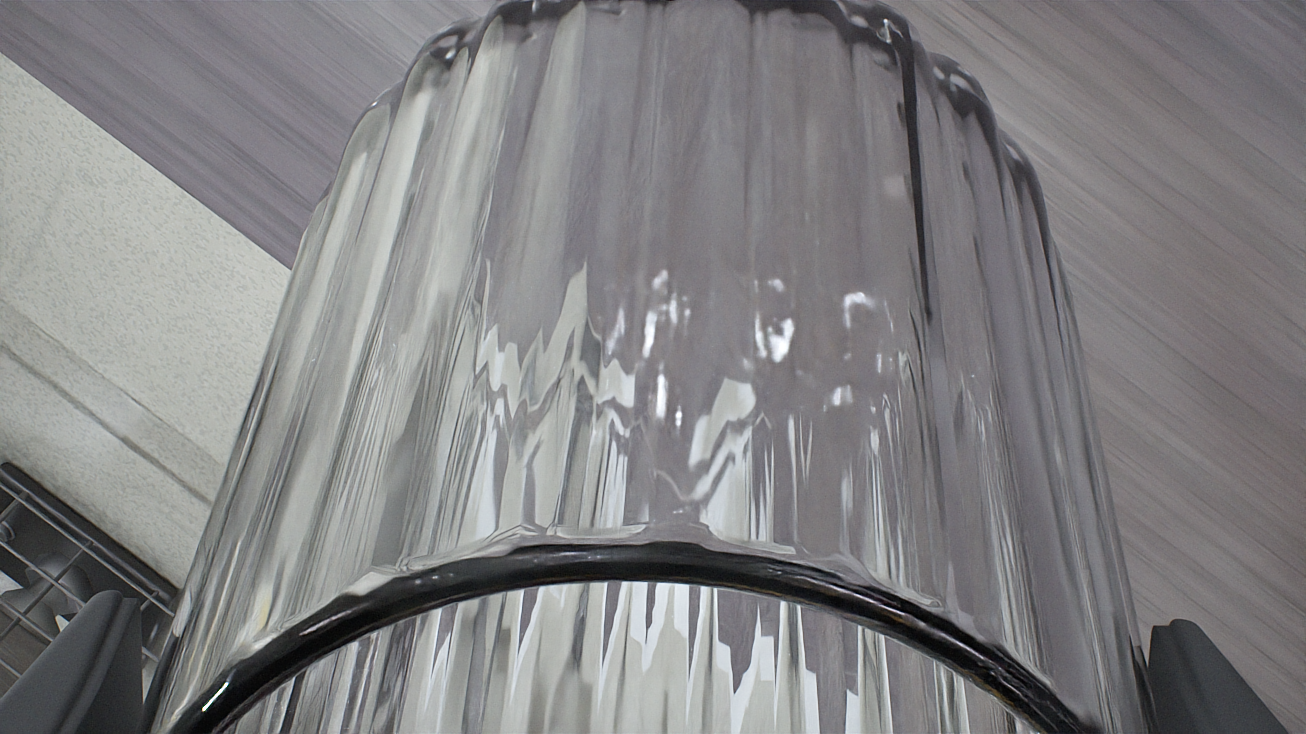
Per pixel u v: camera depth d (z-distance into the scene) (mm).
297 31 519
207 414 1880
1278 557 476
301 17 516
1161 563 491
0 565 2129
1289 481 463
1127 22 421
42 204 1822
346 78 521
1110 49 426
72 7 549
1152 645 196
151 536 2017
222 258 1760
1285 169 423
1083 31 426
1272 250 434
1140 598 500
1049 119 440
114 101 561
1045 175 448
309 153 540
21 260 1876
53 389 1959
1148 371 464
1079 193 447
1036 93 438
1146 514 485
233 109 544
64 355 1924
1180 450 471
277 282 1746
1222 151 427
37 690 180
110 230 1802
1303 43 407
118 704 189
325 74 523
